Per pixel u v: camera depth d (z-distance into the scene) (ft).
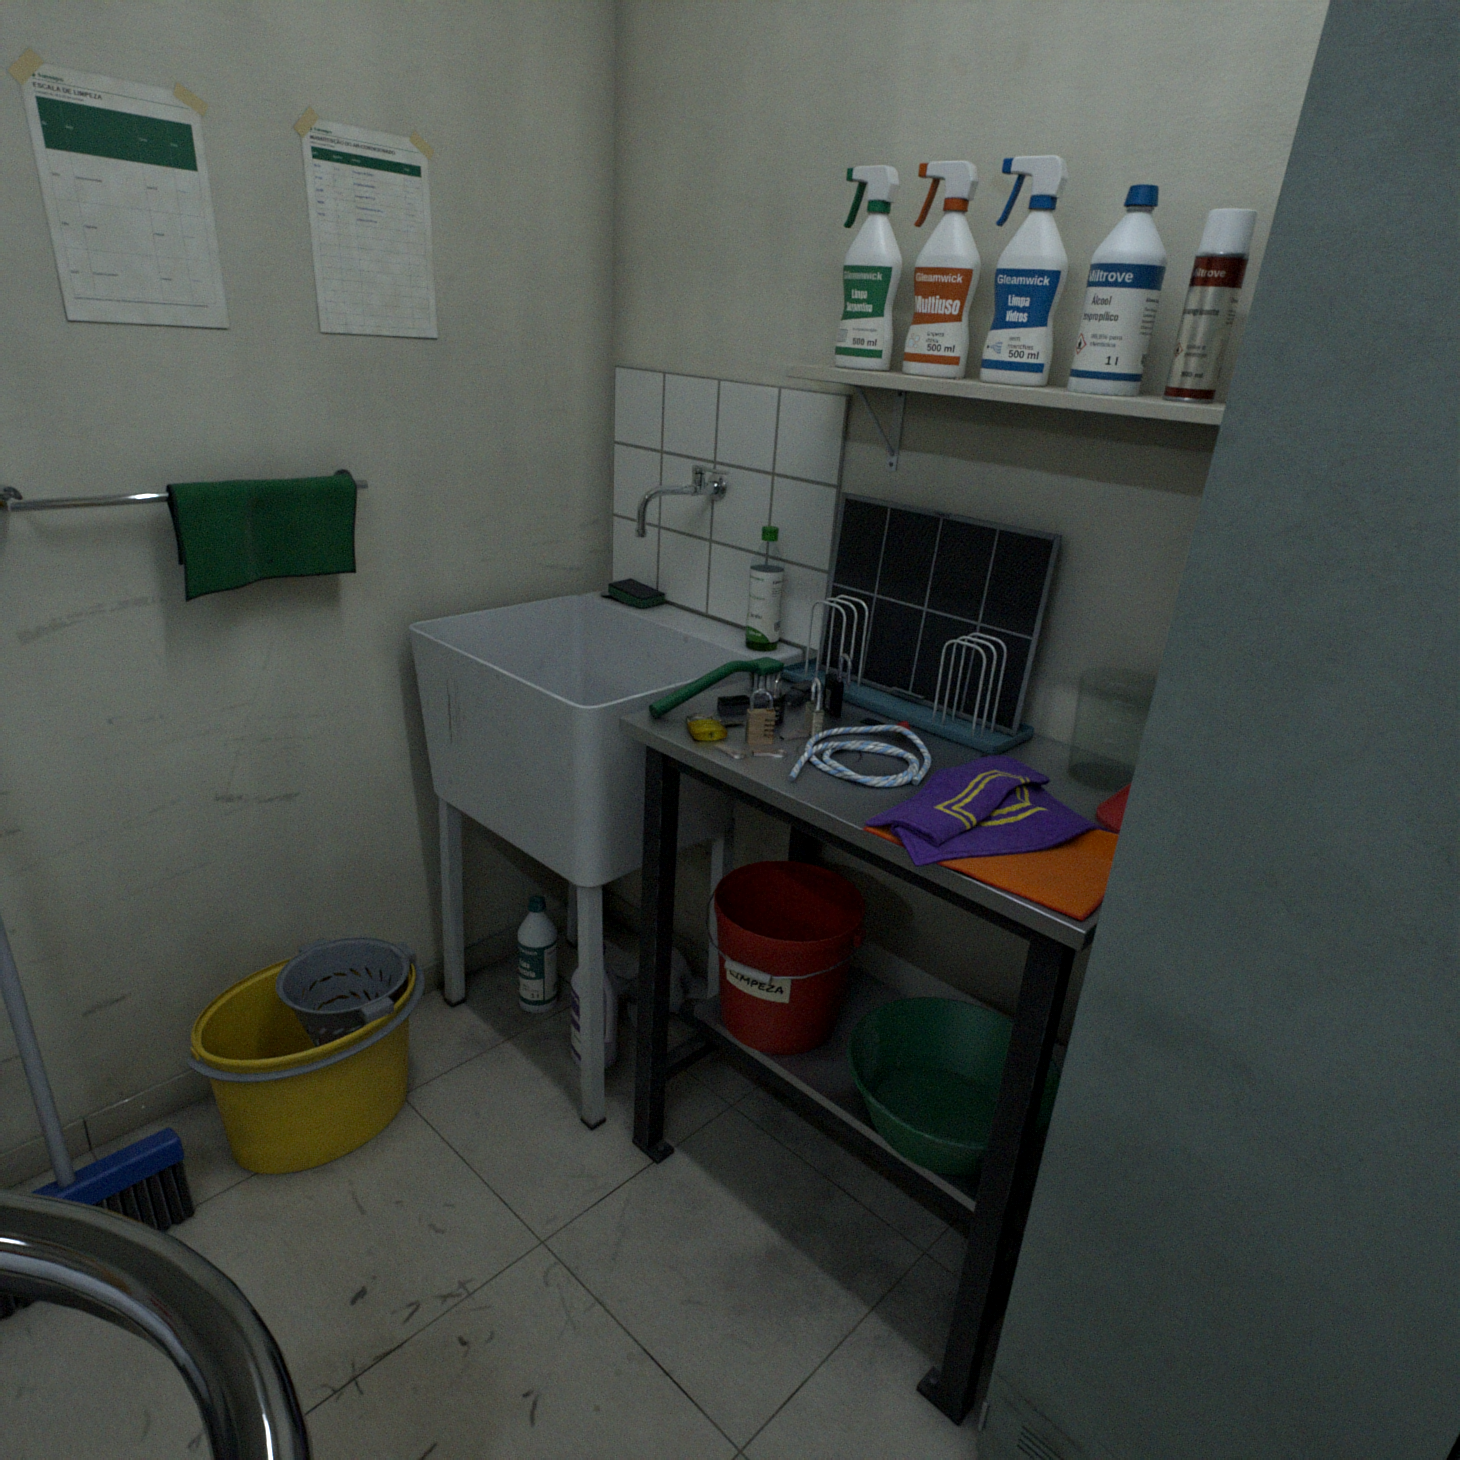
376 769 6.378
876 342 4.873
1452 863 2.589
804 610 6.021
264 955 6.223
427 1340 4.869
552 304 6.251
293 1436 0.739
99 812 5.265
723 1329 5.012
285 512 5.222
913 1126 4.610
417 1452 4.409
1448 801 2.561
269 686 5.705
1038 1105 4.021
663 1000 5.626
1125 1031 3.359
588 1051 5.953
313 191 5.077
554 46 5.755
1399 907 2.697
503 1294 5.111
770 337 5.740
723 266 5.852
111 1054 5.726
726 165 5.665
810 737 4.903
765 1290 5.225
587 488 6.889
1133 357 4.074
